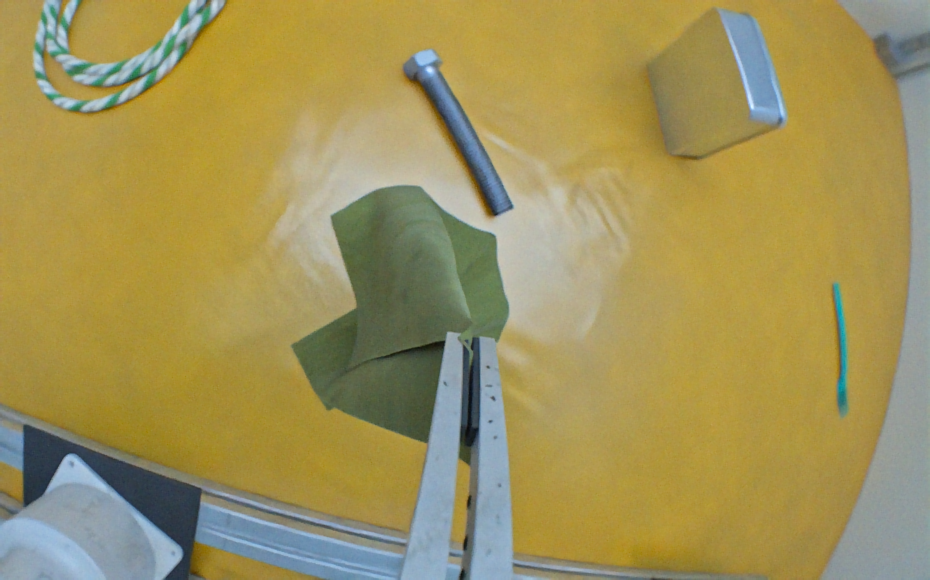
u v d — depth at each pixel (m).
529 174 0.298
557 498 0.332
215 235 0.340
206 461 0.370
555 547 0.339
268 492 0.367
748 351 0.283
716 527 0.310
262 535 0.329
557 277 0.307
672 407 0.304
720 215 0.271
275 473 0.363
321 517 0.353
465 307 0.131
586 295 0.305
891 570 0.164
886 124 0.176
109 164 0.343
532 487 0.334
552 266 0.306
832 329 0.255
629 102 0.271
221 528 0.342
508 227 0.307
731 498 0.303
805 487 0.283
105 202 0.348
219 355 0.354
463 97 0.295
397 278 0.216
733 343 0.285
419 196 0.252
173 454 0.374
